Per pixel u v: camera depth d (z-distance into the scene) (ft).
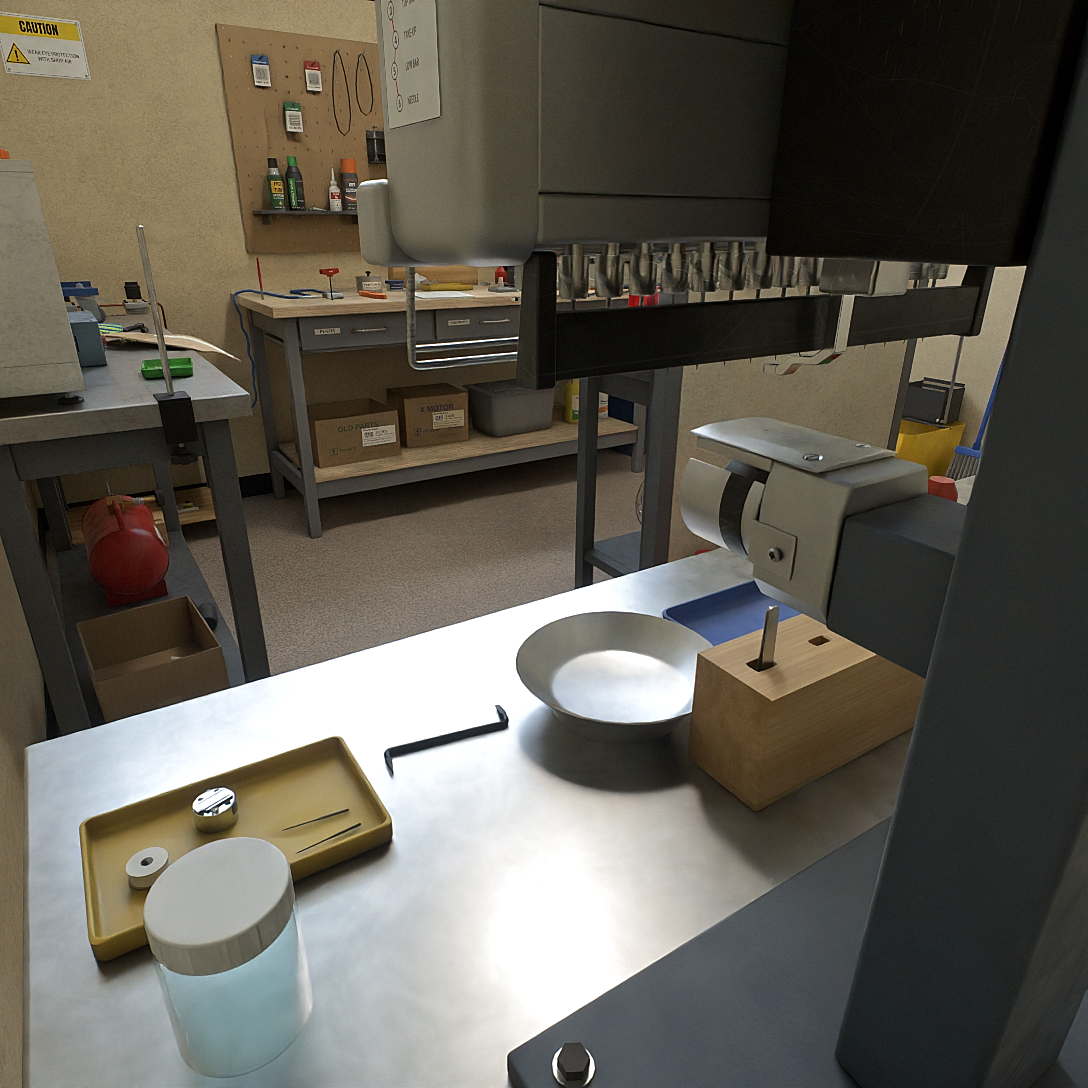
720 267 0.906
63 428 3.829
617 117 0.676
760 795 1.457
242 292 9.959
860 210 0.694
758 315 0.866
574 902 1.274
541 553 9.519
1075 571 0.618
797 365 0.969
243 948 0.933
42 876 1.319
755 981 1.101
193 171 9.646
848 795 1.516
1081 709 0.637
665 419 6.071
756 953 1.143
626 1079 0.974
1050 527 0.627
